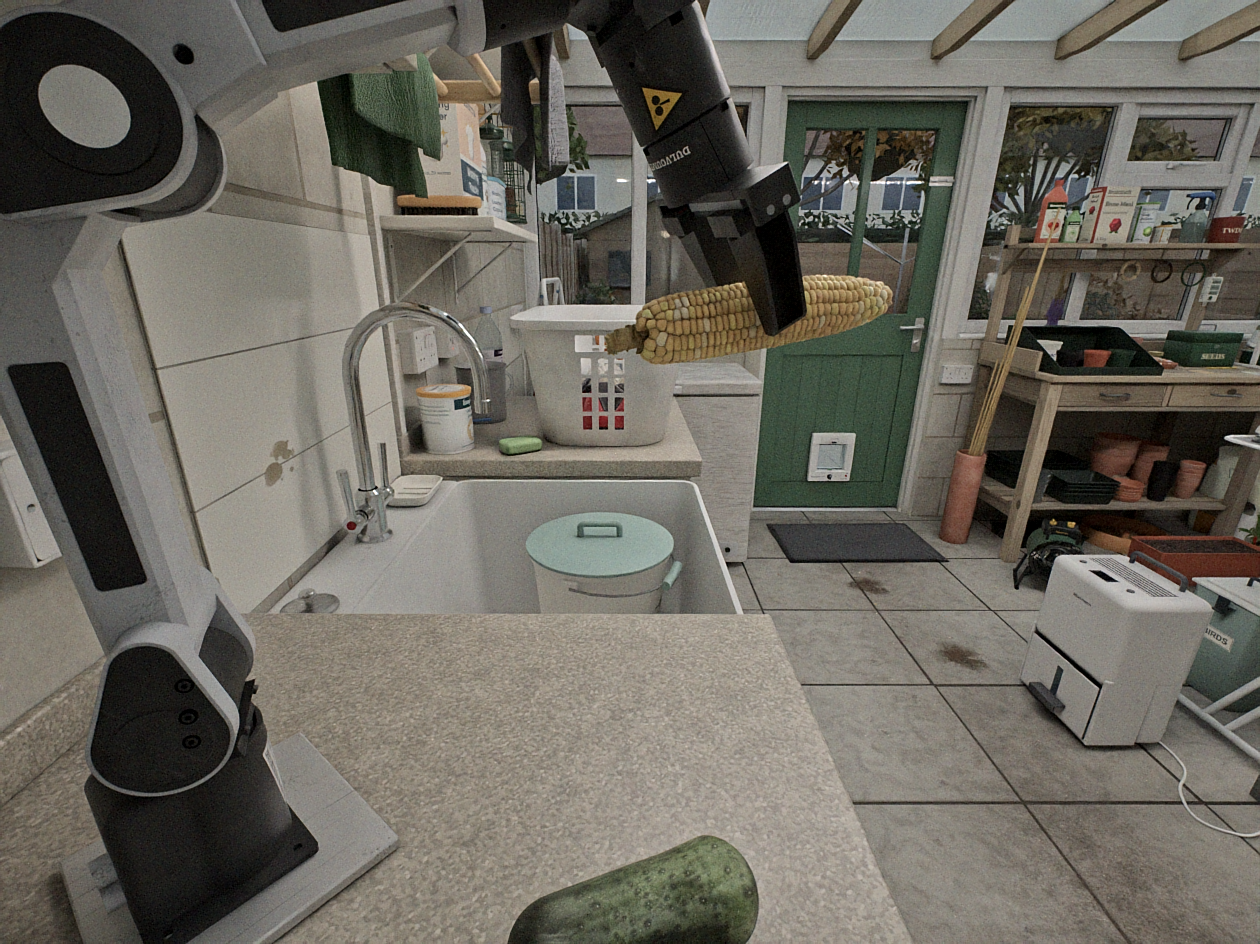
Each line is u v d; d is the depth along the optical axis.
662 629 0.637
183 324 0.609
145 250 0.560
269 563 0.760
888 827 1.440
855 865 0.384
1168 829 1.435
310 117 0.870
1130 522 3.055
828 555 2.799
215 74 0.242
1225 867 1.343
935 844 1.397
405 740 0.485
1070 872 1.329
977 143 2.668
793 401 3.156
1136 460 2.944
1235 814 1.476
